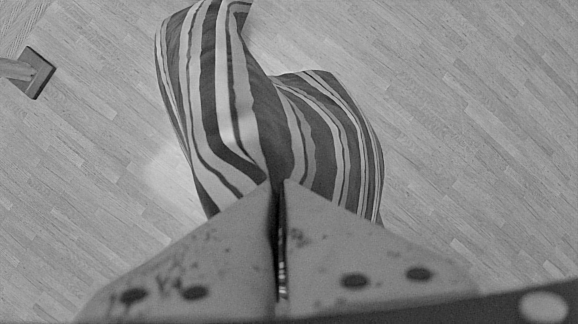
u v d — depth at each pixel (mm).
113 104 574
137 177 585
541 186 616
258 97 184
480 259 621
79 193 583
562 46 597
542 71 599
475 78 595
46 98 569
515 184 613
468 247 618
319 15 577
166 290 66
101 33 564
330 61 583
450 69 592
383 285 62
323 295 62
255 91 187
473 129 602
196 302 61
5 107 566
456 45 589
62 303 597
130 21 565
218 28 246
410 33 585
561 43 597
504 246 621
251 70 207
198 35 246
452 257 618
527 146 609
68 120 573
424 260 69
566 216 623
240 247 85
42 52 562
